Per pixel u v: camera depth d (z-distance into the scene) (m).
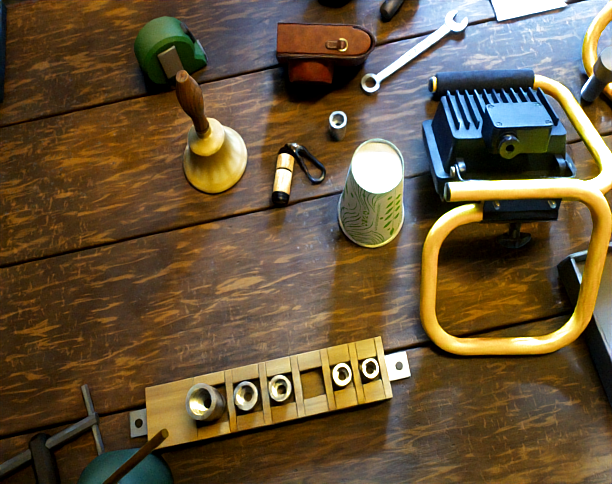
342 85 0.678
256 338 0.584
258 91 0.683
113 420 0.567
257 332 0.586
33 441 0.547
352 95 0.672
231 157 0.627
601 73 0.597
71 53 0.719
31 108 0.695
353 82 0.678
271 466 0.543
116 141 0.673
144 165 0.659
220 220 0.630
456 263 0.596
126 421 0.565
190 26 0.720
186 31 0.648
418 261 0.600
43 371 0.587
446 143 0.546
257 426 0.533
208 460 0.548
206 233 0.626
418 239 0.608
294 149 0.654
